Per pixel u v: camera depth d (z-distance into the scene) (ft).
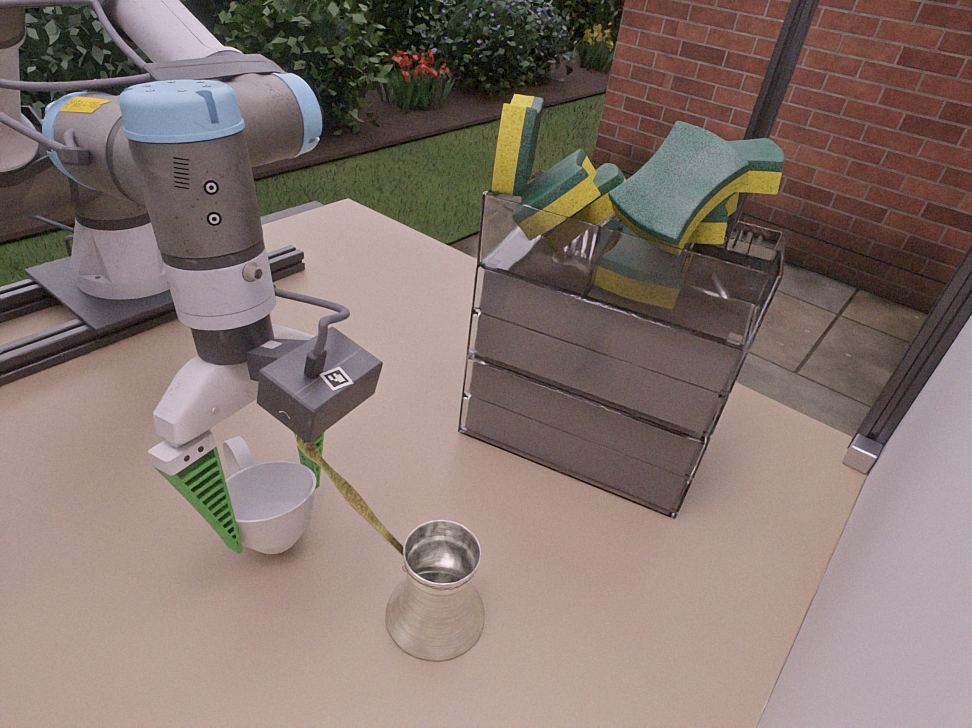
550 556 1.890
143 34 1.612
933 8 7.886
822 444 2.434
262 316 1.375
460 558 1.653
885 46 8.334
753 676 1.654
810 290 9.494
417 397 2.409
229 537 1.594
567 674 1.607
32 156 2.008
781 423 2.511
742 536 2.028
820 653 1.284
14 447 2.012
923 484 1.228
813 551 2.008
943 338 2.068
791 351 8.066
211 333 1.357
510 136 1.681
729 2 9.257
